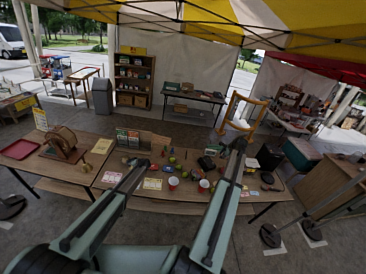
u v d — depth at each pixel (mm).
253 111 3841
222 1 1892
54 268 185
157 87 3454
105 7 2068
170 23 2670
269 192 1059
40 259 189
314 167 1616
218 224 302
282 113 2570
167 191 950
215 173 1184
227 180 440
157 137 1891
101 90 2498
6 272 162
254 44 2347
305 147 1912
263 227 1311
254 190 1064
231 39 2838
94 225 309
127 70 3061
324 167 1479
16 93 1985
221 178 446
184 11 2300
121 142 1218
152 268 320
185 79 3368
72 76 2565
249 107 3762
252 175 1218
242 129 2628
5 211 903
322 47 1039
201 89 3497
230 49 2956
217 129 3116
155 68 3211
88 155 1063
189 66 3202
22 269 166
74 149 1052
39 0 999
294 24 1302
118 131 1149
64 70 2787
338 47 900
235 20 2319
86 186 843
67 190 1143
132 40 2831
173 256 256
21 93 2055
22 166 798
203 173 1109
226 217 339
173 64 3159
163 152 1229
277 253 1104
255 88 3459
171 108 3255
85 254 247
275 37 1748
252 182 1141
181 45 2938
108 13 2208
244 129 2628
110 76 3788
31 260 182
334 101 4750
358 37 743
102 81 2515
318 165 1565
